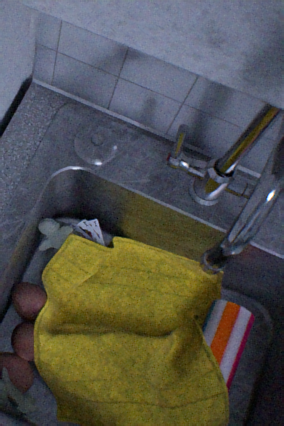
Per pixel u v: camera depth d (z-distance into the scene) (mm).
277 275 912
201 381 889
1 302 945
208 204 892
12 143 942
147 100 892
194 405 879
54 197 992
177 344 967
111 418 855
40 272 1027
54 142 941
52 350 896
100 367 877
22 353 911
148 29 329
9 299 1004
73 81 941
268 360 956
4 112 973
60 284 1001
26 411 871
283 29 286
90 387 870
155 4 311
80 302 1000
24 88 1041
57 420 926
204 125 878
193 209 895
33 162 924
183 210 894
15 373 903
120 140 943
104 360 886
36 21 870
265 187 543
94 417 887
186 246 970
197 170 855
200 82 802
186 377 907
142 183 912
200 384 887
